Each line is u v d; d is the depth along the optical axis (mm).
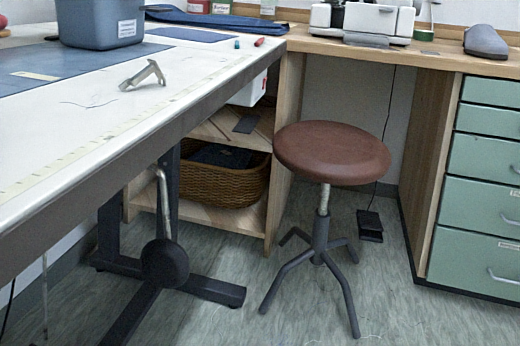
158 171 478
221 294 935
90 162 235
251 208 1234
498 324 964
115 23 575
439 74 1073
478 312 996
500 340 917
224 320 904
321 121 1070
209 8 1537
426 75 1243
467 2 1347
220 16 1184
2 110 304
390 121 1482
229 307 942
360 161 834
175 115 340
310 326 909
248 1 1523
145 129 294
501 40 944
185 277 481
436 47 1079
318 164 812
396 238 1275
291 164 831
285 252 1159
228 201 1208
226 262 1094
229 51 663
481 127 908
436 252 987
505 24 1332
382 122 1489
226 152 1396
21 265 183
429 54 923
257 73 631
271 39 862
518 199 918
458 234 966
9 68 427
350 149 894
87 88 381
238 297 927
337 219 1354
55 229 203
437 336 913
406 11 987
